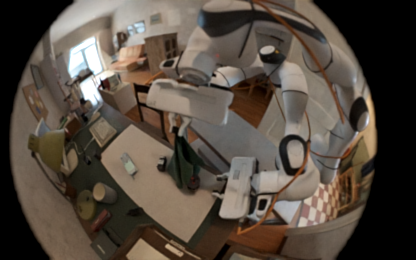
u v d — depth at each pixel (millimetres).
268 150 705
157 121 1734
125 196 416
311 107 647
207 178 470
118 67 3252
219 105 224
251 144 737
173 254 242
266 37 1446
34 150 83
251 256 273
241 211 236
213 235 334
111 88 1437
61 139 182
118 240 282
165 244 262
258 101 2080
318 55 69
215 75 232
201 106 234
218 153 717
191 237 331
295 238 528
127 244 214
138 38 3083
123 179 460
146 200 412
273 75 357
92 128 634
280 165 251
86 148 561
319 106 570
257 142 746
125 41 3423
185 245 311
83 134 637
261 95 2241
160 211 389
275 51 264
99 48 3214
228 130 810
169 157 530
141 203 403
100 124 661
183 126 257
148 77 2828
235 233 854
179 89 243
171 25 2259
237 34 122
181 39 2577
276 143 1213
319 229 302
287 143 221
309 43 64
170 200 417
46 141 129
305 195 162
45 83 540
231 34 124
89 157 510
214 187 447
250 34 123
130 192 427
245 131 804
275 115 996
